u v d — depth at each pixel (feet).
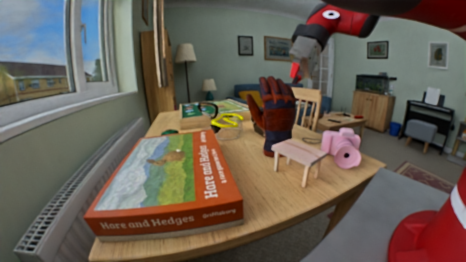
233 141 1.797
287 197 0.911
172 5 7.100
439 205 0.476
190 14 7.624
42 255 0.415
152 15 6.960
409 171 4.299
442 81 4.774
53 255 0.492
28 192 0.626
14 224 0.422
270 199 0.907
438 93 5.089
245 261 2.495
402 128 7.013
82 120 1.554
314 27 1.243
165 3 6.870
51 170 0.932
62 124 1.168
